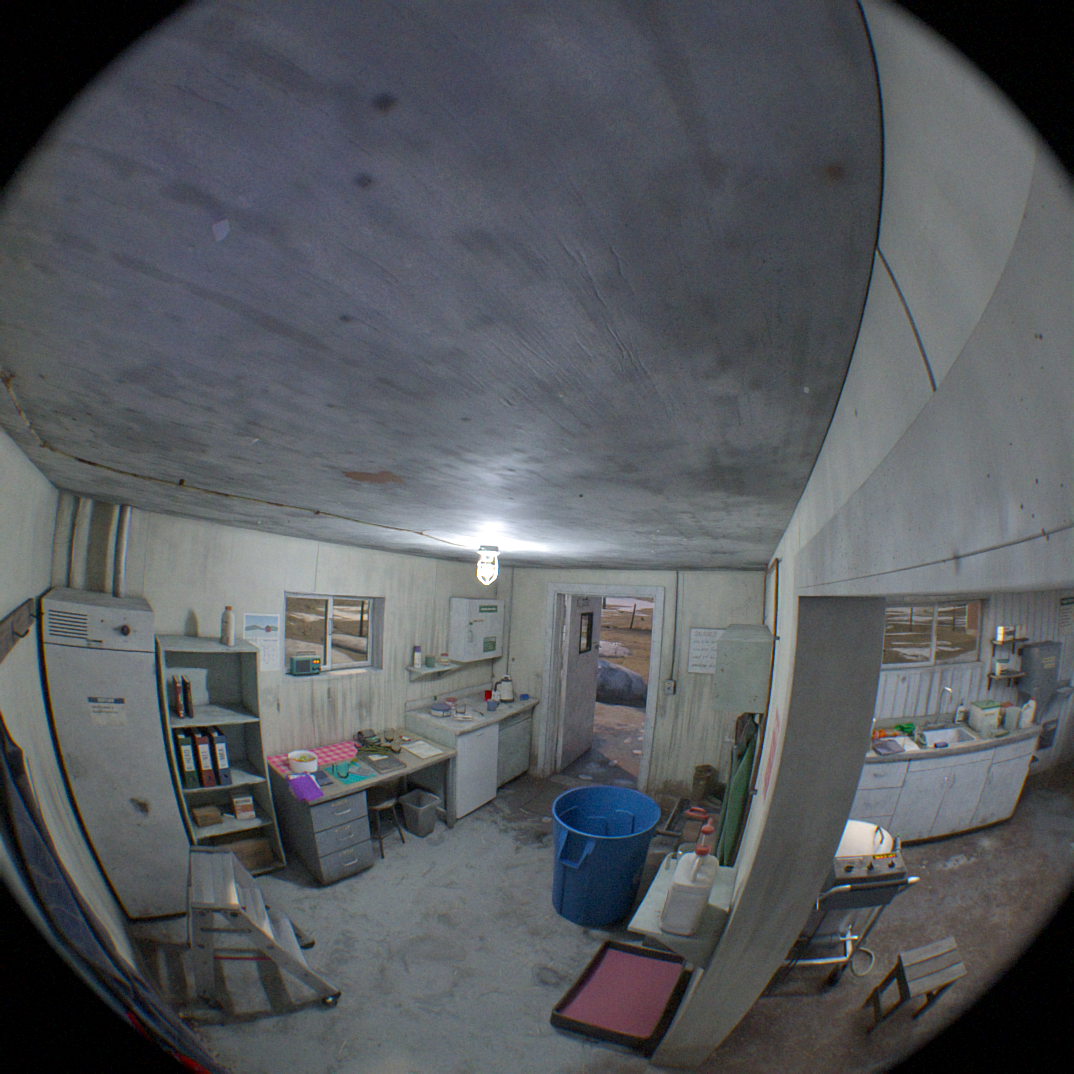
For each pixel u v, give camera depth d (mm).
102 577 1197
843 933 830
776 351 279
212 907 594
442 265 221
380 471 736
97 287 132
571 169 144
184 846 962
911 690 2179
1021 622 1593
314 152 114
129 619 1040
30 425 263
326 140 109
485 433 530
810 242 157
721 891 911
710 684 3115
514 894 1870
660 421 455
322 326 277
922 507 148
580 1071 465
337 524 1571
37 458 462
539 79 90
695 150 120
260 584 2120
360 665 2934
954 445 106
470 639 3586
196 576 1736
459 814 2755
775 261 183
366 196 154
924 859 1198
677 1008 810
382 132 113
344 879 1711
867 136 69
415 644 3291
